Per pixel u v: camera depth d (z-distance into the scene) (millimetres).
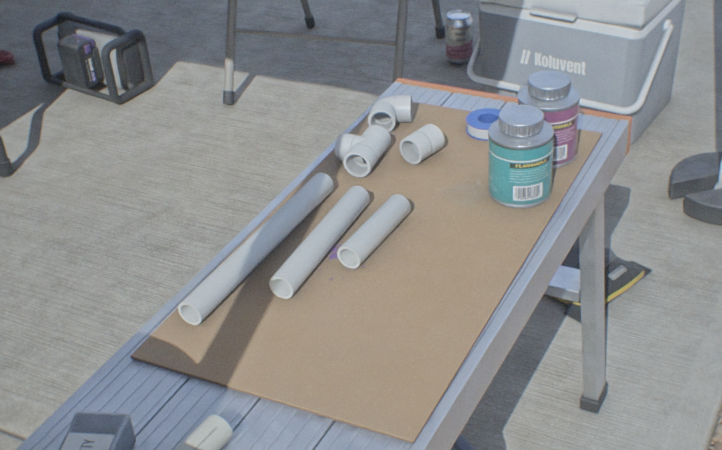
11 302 1968
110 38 2575
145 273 2016
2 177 2349
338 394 955
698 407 1634
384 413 931
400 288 1077
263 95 2595
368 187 1239
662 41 2216
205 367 996
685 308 1830
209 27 2958
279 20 2967
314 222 1186
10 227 2179
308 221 1188
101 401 975
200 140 2429
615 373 1708
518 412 1650
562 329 1805
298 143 2389
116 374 1002
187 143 2422
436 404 937
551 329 1807
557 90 1203
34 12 3132
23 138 2492
